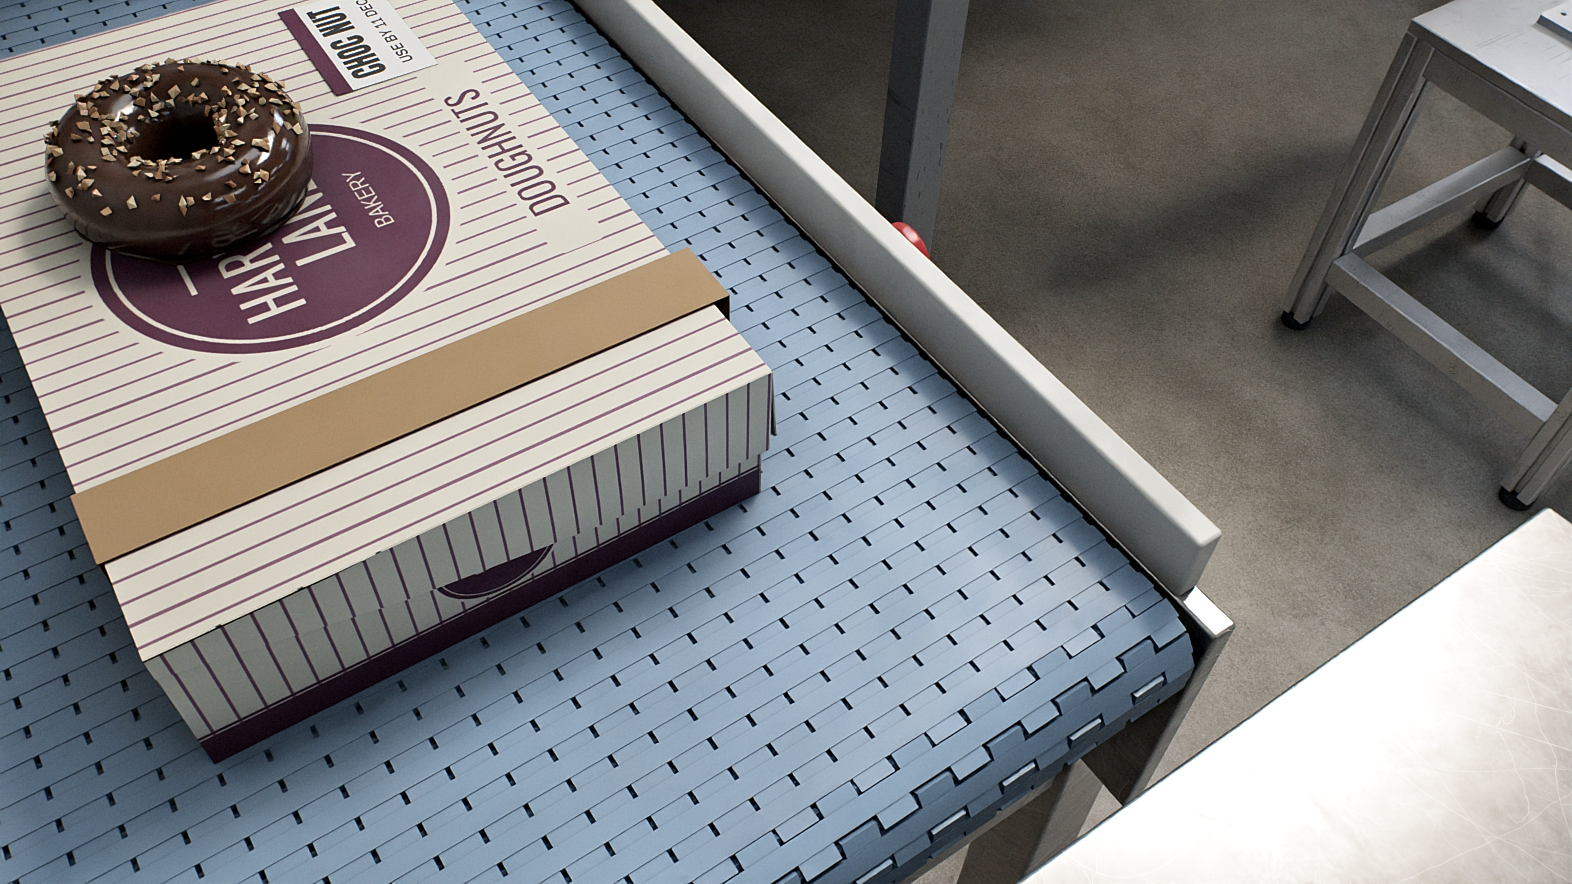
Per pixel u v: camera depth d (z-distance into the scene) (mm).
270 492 410
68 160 464
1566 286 1892
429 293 469
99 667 447
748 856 410
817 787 425
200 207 459
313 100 539
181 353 447
